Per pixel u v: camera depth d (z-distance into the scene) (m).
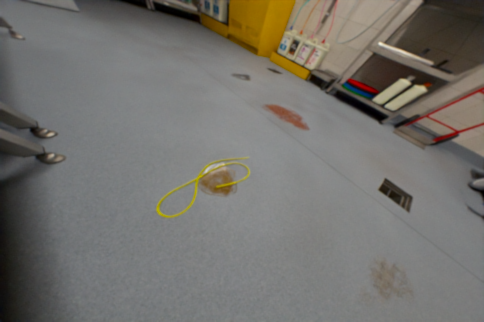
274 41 1.847
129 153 0.418
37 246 0.249
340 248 0.402
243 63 1.447
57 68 0.586
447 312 0.366
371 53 1.345
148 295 0.247
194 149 0.498
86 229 0.281
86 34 0.880
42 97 0.467
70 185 0.324
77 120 0.445
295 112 0.969
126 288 0.245
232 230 0.355
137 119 0.519
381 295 0.349
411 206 0.624
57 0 1.016
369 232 0.467
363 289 0.348
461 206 0.743
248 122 0.716
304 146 0.711
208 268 0.293
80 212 0.296
